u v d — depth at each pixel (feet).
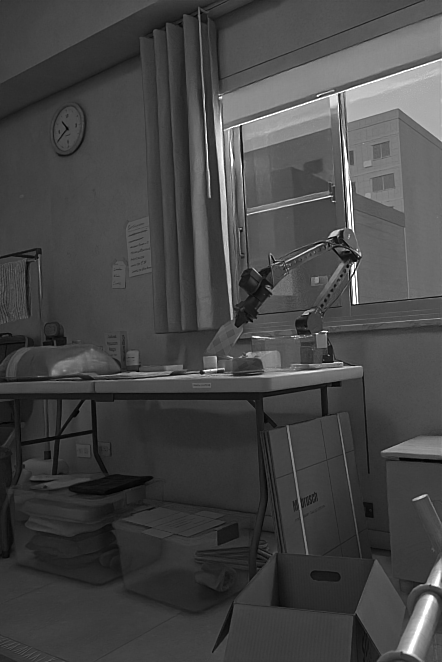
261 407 6.380
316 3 8.735
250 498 9.470
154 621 6.306
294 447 6.560
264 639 4.383
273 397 9.208
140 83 10.826
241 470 9.568
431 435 7.793
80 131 11.641
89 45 10.439
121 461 11.171
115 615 6.505
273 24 9.167
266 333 9.166
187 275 9.500
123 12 9.676
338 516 7.044
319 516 6.715
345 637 4.230
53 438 9.397
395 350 8.070
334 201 8.890
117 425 11.228
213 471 9.900
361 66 8.392
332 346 7.880
